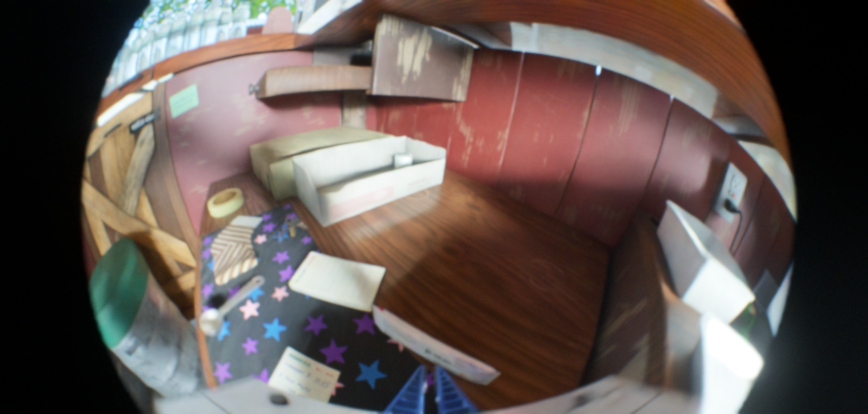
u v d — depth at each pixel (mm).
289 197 463
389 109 870
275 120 605
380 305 267
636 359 126
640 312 176
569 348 226
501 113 565
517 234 454
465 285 318
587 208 485
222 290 209
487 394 179
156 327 165
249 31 1730
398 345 221
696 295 114
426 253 369
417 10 289
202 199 475
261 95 303
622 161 387
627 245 361
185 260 450
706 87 134
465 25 401
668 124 272
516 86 505
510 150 588
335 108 771
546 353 223
